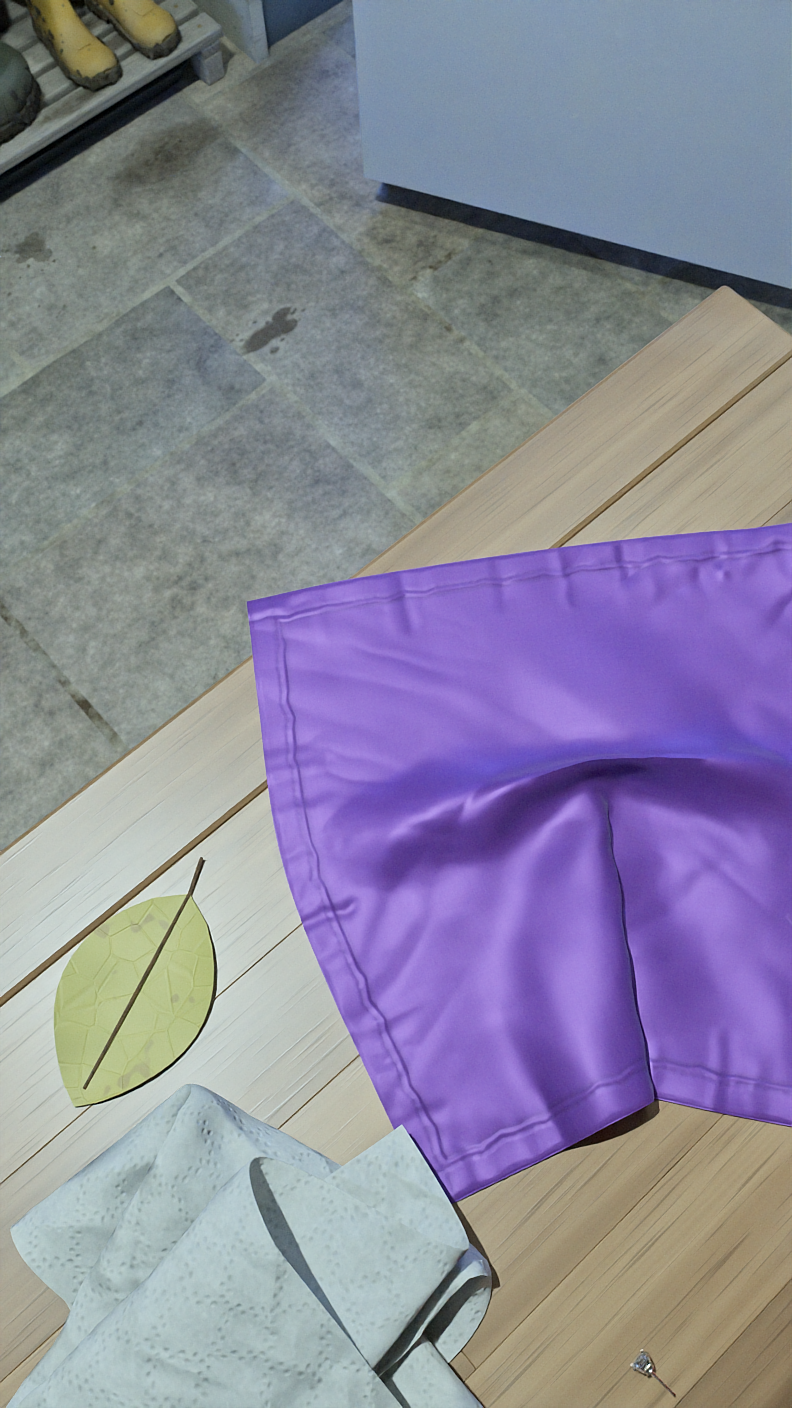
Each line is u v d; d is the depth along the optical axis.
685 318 0.485
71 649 1.433
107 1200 0.352
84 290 1.641
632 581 0.438
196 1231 0.324
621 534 0.447
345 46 1.811
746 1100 0.369
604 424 0.466
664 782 0.401
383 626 0.433
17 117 1.624
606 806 0.402
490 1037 0.377
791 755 0.408
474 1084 0.372
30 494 1.517
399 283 1.636
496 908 0.392
